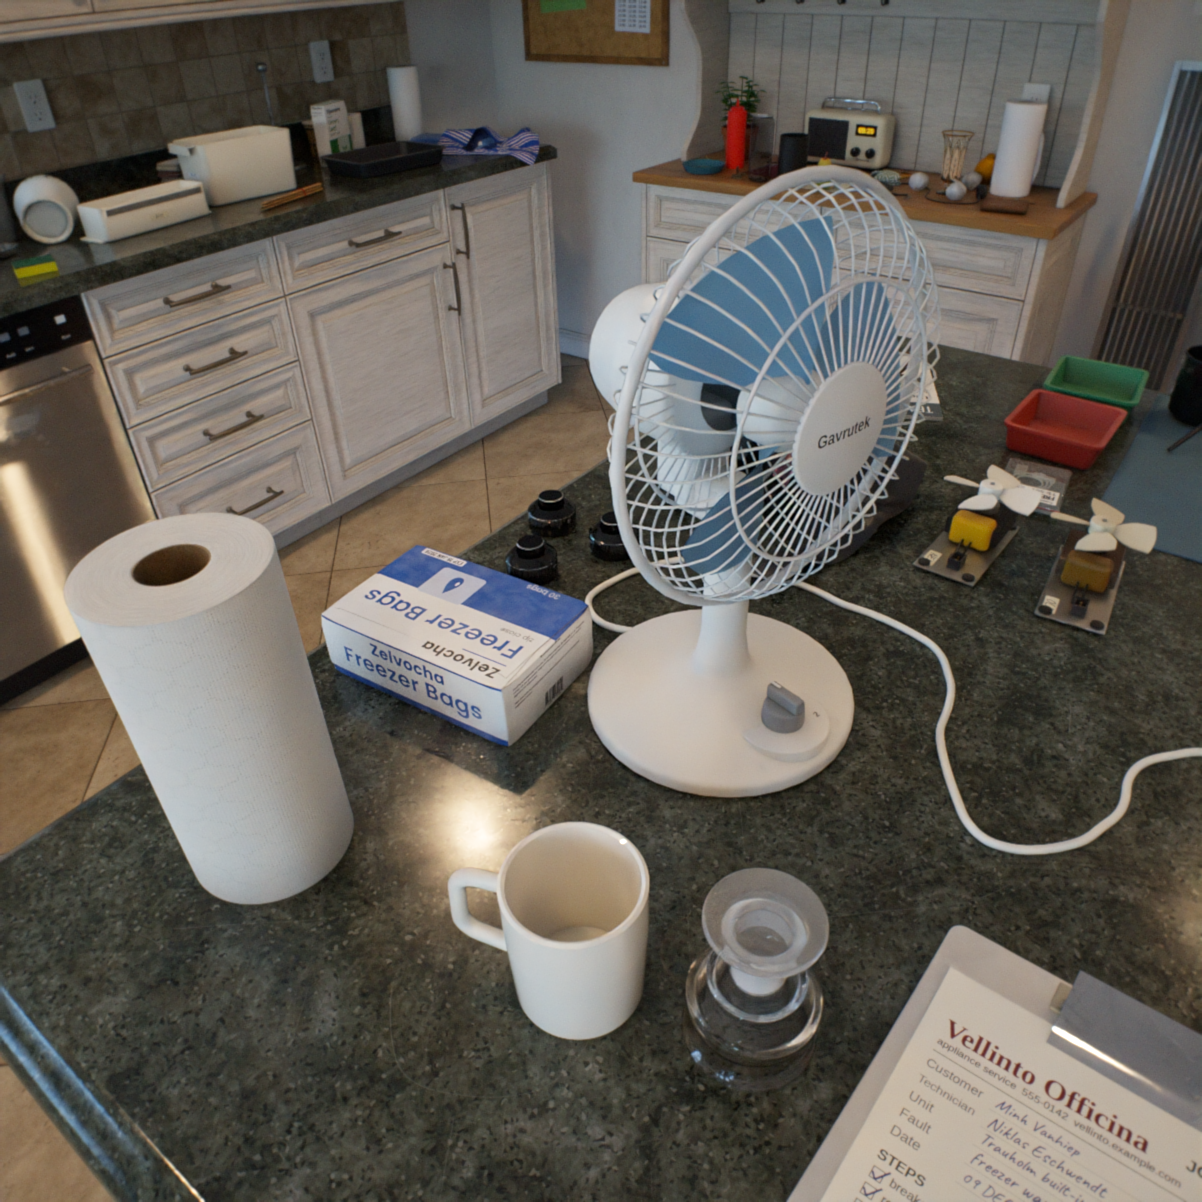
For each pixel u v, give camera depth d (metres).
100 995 0.525
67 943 0.554
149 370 2.045
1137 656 0.749
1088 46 2.205
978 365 1.267
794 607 0.818
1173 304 2.330
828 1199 0.424
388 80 2.855
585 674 0.751
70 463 1.962
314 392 2.440
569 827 0.498
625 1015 0.498
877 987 0.518
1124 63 2.188
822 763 0.649
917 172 2.597
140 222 2.046
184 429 2.171
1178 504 0.941
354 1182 0.440
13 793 1.873
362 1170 0.445
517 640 0.694
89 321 1.893
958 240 2.241
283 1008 0.518
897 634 0.782
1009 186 2.311
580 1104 0.470
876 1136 0.446
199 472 2.233
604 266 3.483
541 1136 0.457
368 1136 0.459
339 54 2.787
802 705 0.640
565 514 0.916
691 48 2.844
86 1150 0.469
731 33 2.730
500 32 3.230
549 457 3.044
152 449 2.114
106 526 2.082
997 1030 0.489
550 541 0.919
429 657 0.681
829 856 0.595
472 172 2.573
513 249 2.865
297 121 2.756
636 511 0.962
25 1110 1.337
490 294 2.853
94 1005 0.520
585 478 1.024
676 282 0.435
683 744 0.652
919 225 2.283
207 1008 0.518
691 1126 0.459
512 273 2.900
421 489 2.891
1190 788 0.630
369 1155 0.451
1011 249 2.177
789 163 2.409
